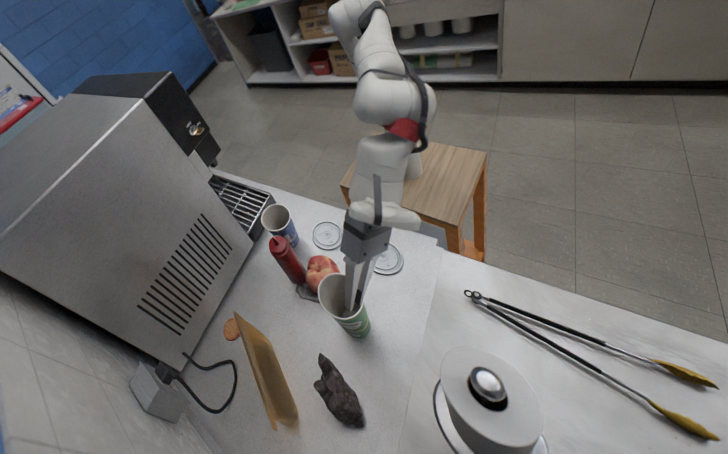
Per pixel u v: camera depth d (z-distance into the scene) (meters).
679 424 0.425
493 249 1.363
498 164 1.619
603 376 0.491
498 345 0.569
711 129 1.312
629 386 0.462
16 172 0.683
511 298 0.607
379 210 0.422
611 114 1.539
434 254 0.724
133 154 0.643
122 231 0.639
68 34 3.059
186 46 4.106
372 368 0.628
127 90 0.743
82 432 0.348
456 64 2.068
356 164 0.480
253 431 0.644
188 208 0.762
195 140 0.762
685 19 1.275
